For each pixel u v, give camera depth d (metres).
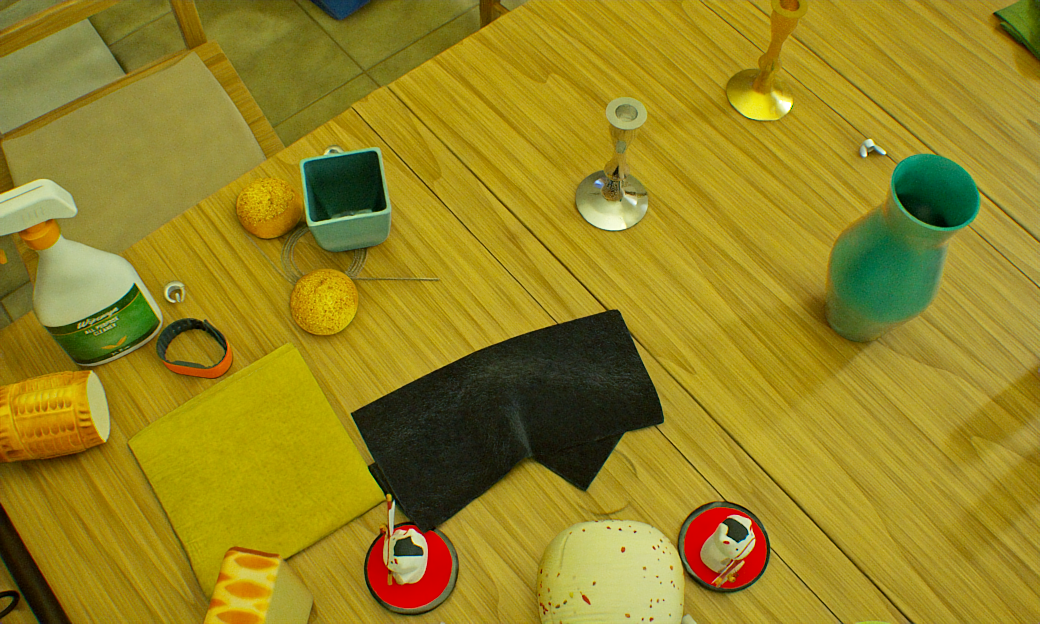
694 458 1.008
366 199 1.129
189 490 0.971
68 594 0.927
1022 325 1.088
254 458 0.989
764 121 1.212
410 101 1.217
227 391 1.021
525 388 1.014
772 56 1.159
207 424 1.004
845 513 0.984
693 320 1.083
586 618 0.824
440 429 1.004
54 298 0.927
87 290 0.938
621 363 1.050
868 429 1.027
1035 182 1.181
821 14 1.302
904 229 0.886
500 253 1.117
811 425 1.028
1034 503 0.990
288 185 1.124
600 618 0.821
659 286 1.102
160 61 1.649
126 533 0.958
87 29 2.212
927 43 1.284
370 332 1.068
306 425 1.006
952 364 1.064
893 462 1.010
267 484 0.976
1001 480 1.002
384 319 1.075
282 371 1.034
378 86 2.192
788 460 1.009
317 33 2.262
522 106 1.217
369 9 2.299
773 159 1.187
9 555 0.908
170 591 0.932
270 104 2.162
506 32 1.274
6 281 1.942
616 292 1.097
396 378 1.043
